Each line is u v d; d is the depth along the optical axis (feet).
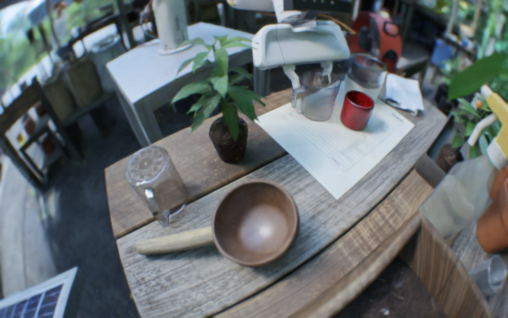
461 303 0.415
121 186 1.020
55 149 4.247
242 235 0.864
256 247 0.827
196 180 1.060
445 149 0.945
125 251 0.799
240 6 1.198
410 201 0.976
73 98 3.875
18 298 0.500
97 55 3.502
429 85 7.216
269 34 1.082
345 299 0.443
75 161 4.384
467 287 0.395
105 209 3.597
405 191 1.017
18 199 3.328
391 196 1.001
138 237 0.851
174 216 0.932
